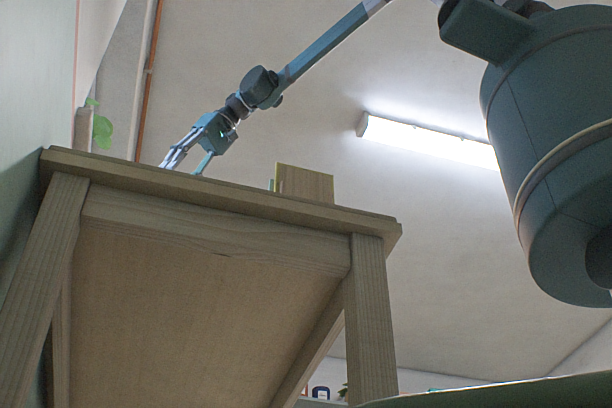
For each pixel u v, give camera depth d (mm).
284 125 2946
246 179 3208
